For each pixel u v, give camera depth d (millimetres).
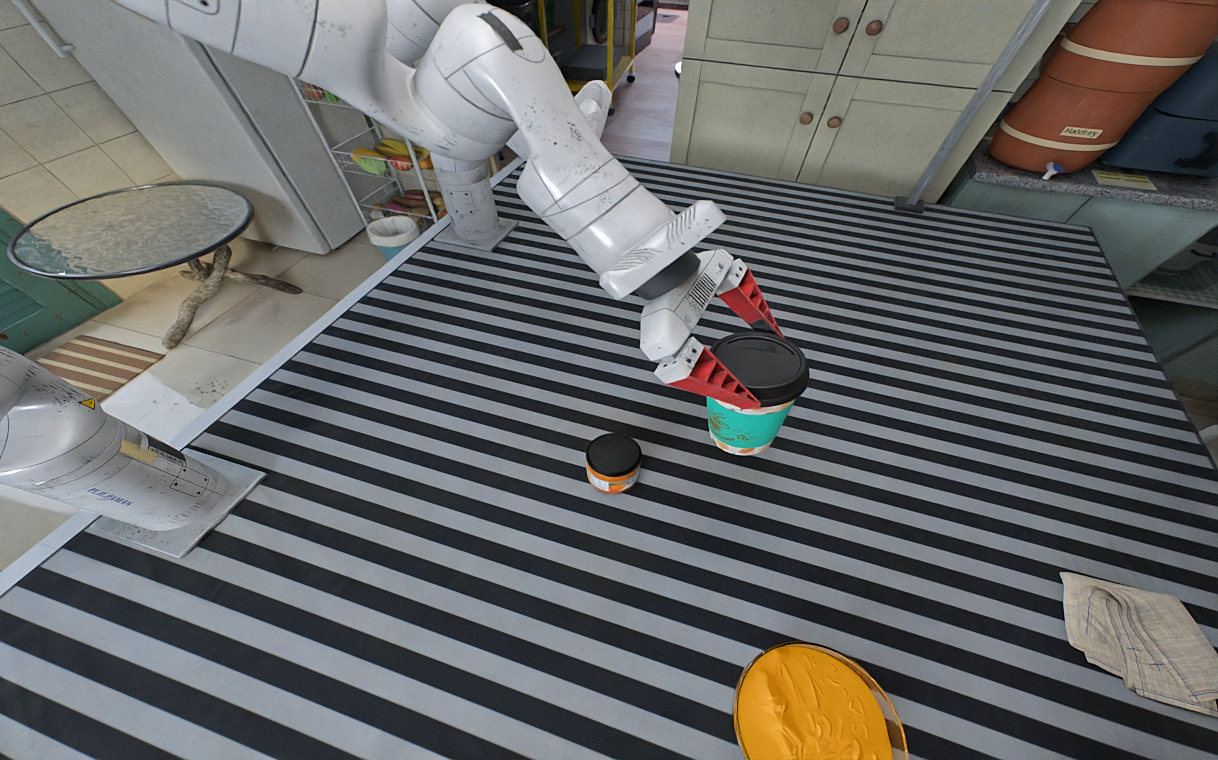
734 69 1306
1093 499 640
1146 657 507
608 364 784
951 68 1170
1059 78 1187
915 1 1097
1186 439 709
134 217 1806
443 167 861
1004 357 814
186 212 1837
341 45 244
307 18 231
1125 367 804
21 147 1704
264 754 451
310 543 580
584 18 3827
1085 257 1019
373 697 479
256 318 2053
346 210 2330
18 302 1834
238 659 499
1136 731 477
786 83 1297
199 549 573
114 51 1653
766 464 665
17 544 1403
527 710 474
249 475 629
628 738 461
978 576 569
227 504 602
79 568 558
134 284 2129
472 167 870
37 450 434
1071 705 489
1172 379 1744
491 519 604
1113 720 482
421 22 371
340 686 485
